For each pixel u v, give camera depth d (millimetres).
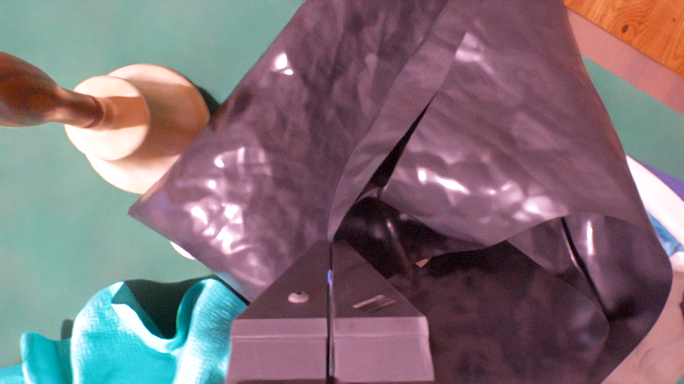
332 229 188
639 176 226
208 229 236
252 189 238
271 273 236
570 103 199
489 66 209
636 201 182
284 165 245
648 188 226
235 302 267
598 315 215
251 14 278
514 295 244
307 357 110
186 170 241
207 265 250
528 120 198
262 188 240
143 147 233
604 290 226
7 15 272
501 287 248
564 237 216
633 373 248
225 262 238
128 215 259
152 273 282
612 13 1035
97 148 223
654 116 291
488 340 242
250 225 236
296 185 247
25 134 275
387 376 107
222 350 237
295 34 247
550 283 237
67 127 224
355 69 260
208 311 255
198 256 248
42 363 249
